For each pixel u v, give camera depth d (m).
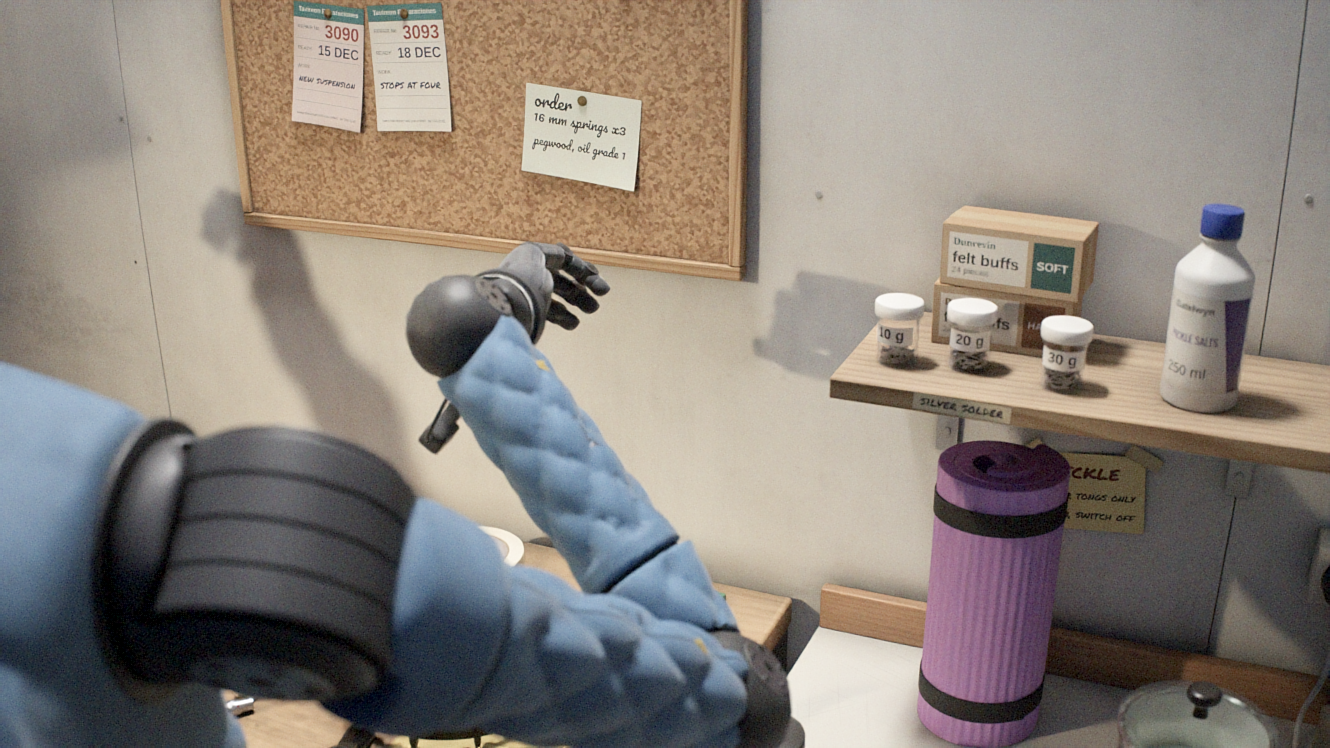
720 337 1.271
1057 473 1.061
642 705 0.679
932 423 1.213
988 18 1.065
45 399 0.535
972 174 1.117
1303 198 1.012
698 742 0.731
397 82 1.300
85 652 0.500
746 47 1.152
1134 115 1.044
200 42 1.401
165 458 0.537
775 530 1.323
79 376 1.673
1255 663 1.164
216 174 1.456
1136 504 1.156
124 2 1.425
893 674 1.235
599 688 0.652
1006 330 1.071
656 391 1.322
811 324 1.228
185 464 0.548
